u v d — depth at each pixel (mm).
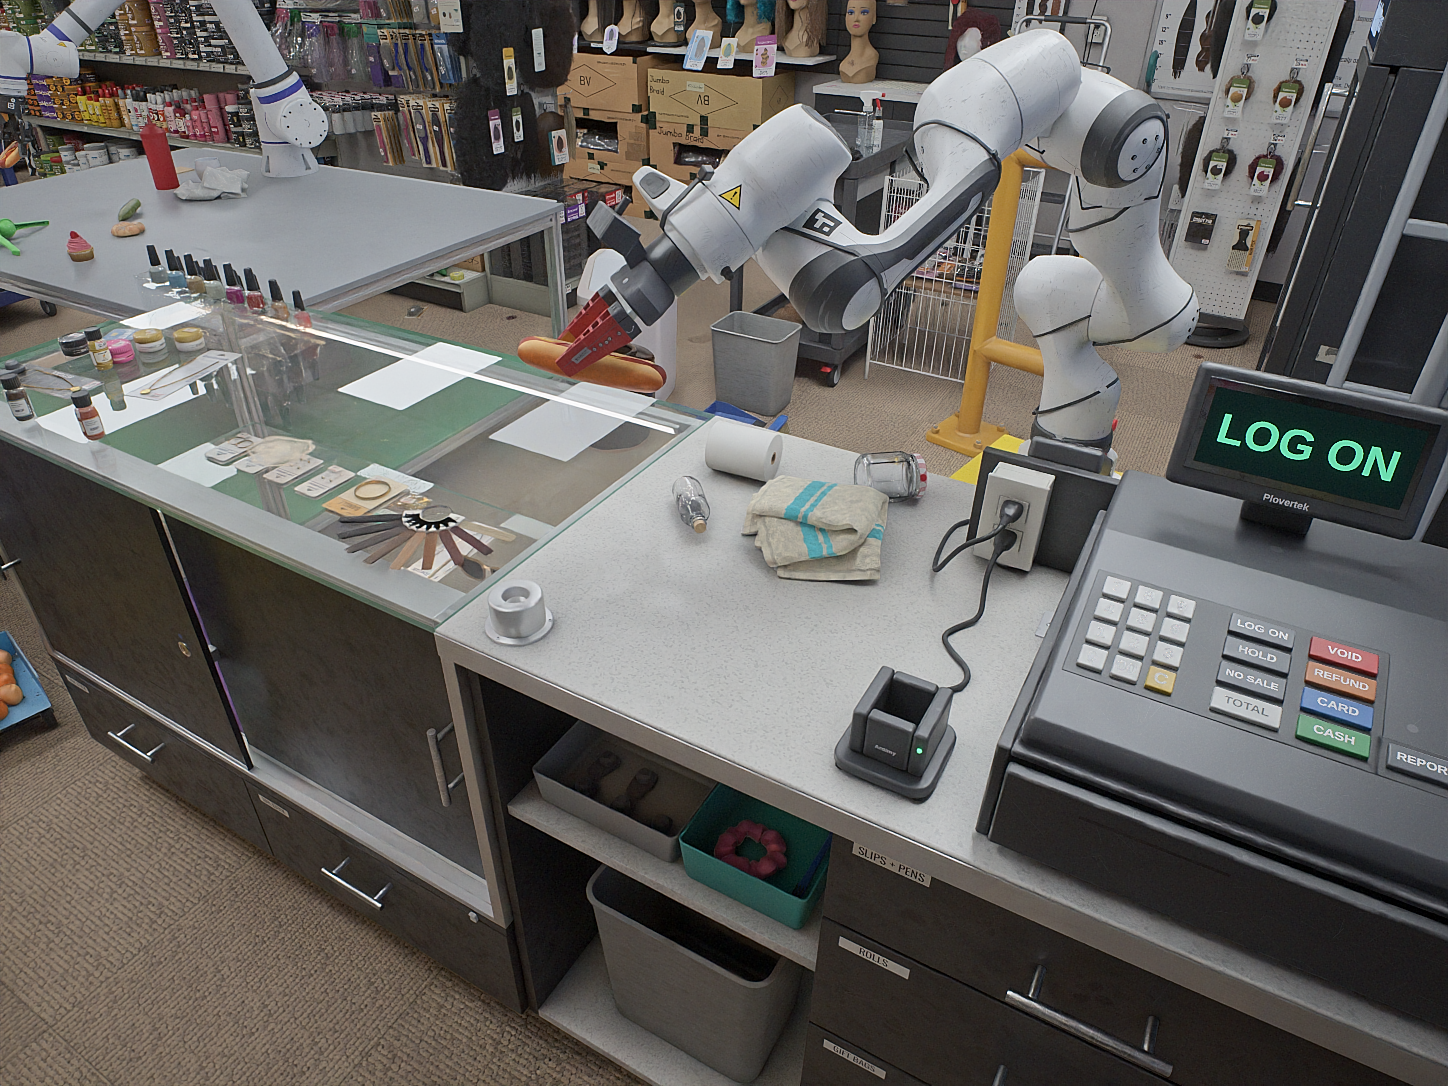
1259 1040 732
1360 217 2189
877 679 868
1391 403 784
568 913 1484
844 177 3272
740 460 1271
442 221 2856
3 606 2519
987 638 1023
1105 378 1363
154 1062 1514
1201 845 676
